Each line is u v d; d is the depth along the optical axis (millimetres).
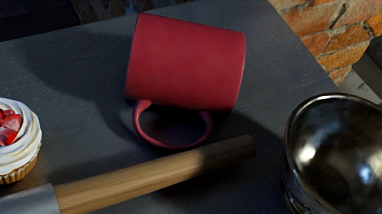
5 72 436
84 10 1609
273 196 414
